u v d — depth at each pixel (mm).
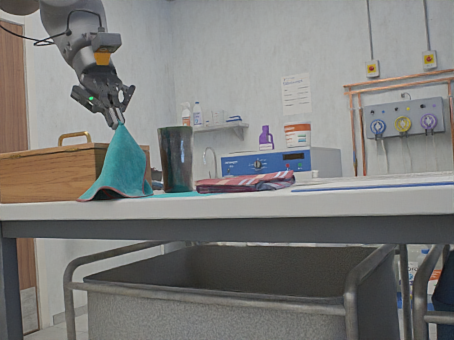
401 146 3350
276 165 3191
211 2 4318
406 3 3448
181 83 4508
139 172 827
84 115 3489
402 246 1175
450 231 524
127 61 3958
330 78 3760
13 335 952
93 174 843
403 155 3343
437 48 3347
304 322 775
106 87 850
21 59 3025
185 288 895
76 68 859
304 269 1305
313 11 3819
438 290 750
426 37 3368
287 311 791
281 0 3962
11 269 960
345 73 3697
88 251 3435
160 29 4402
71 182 867
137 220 760
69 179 869
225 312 853
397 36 3488
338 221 591
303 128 3228
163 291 903
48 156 893
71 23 869
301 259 1309
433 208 510
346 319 716
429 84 3381
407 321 1173
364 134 3631
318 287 1285
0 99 2872
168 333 919
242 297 816
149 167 996
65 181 874
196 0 4402
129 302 972
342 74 3709
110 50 828
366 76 3551
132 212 732
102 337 1011
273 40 4008
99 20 820
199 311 882
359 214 553
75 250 3327
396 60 3496
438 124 3237
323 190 592
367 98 3613
